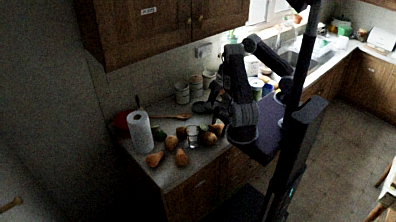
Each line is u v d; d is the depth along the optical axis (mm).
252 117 967
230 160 1611
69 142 1295
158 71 1576
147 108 1607
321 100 1039
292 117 936
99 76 1268
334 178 2292
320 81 2360
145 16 988
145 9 971
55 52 1031
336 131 2870
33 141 1120
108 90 1352
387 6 2634
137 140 1221
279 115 1180
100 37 879
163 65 1585
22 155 1102
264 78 1971
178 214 1427
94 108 1338
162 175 1186
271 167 2388
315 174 2331
